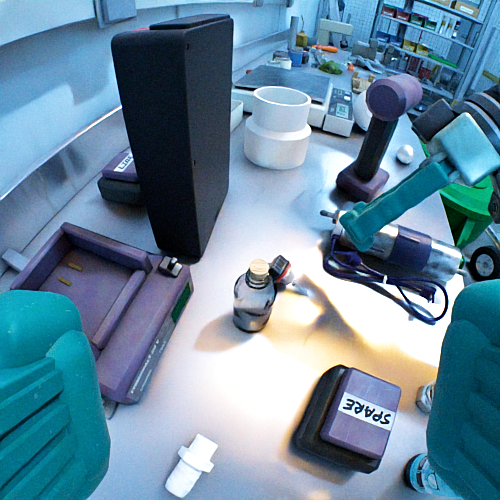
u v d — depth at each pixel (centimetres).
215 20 19.1
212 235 36.2
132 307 23.3
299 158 46.8
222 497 17.0
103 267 25.9
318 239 36.8
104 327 20.6
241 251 34.7
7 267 29.7
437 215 42.6
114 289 24.4
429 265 29.7
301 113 40.5
